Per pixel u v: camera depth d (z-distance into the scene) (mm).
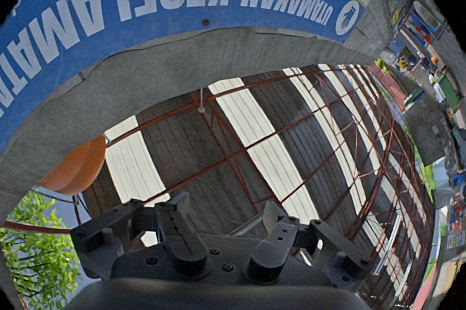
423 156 3141
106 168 1947
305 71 3770
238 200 2360
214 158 2427
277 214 99
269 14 305
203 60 388
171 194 2140
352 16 362
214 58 403
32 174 212
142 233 82
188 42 307
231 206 2311
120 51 223
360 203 3005
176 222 63
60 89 173
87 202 1726
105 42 175
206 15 251
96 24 128
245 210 2347
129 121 2231
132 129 2119
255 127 2749
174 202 101
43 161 239
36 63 75
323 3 284
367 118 4420
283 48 494
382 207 3125
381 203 3233
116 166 2004
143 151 2191
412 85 3711
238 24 311
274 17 321
